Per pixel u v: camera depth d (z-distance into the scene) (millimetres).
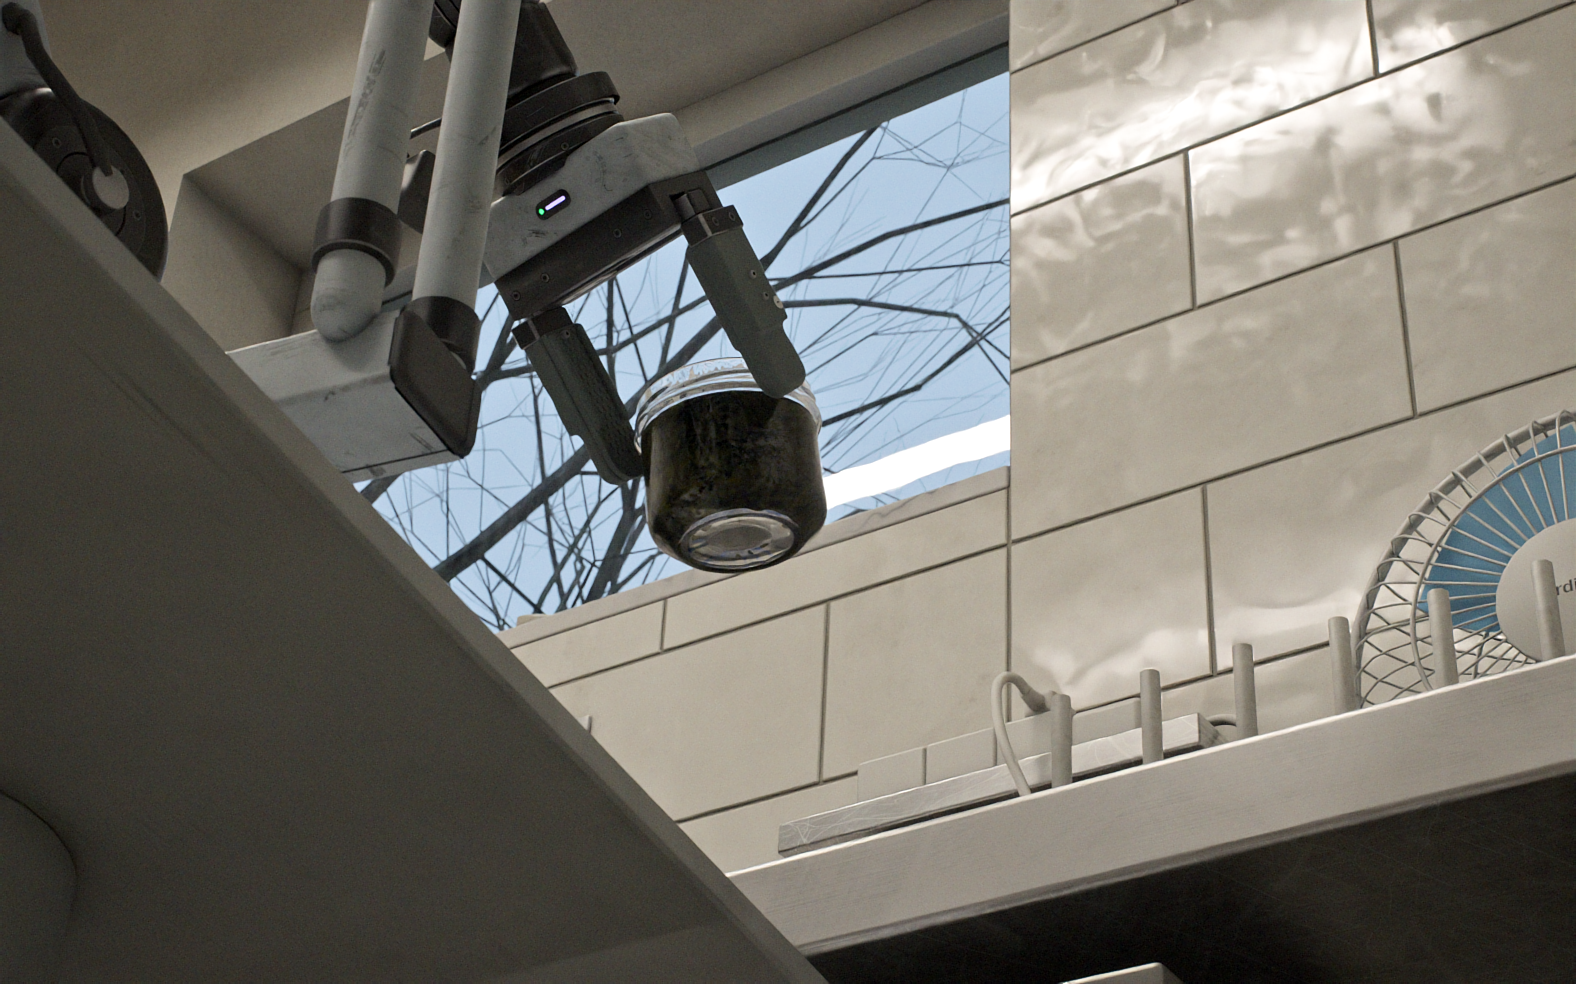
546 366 1157
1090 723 1605
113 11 3037
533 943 764
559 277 1132
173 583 610
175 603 617
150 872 737
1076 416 1844
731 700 1892
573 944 764
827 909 885
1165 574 1726
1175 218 1889
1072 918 849
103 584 612
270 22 2810
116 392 549
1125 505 1777
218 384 548
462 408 694
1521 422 1628
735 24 2531
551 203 1123
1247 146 1884
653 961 771
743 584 1947
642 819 701
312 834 713
